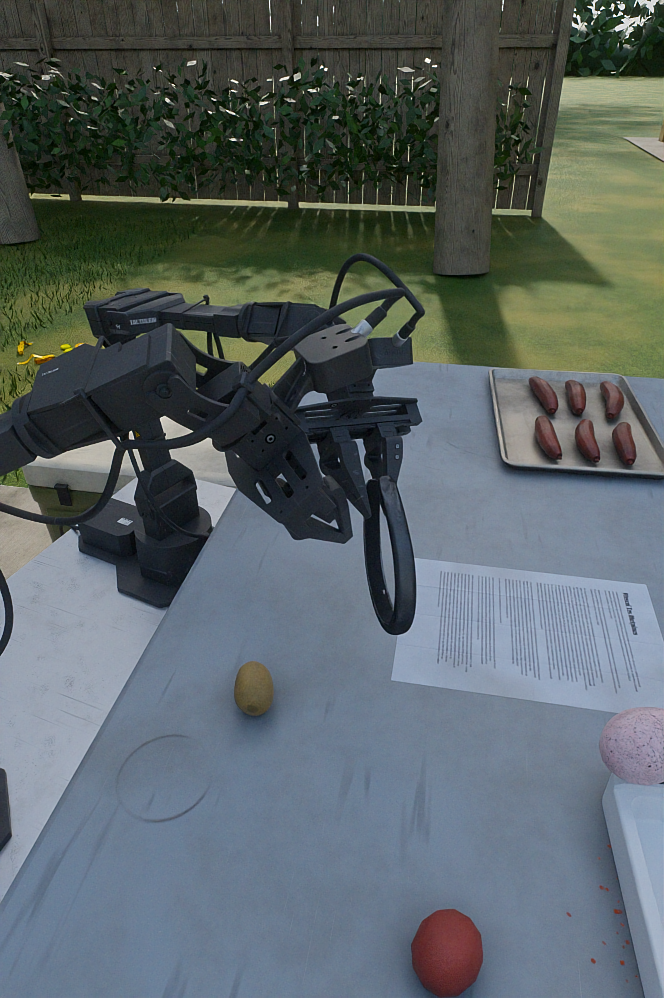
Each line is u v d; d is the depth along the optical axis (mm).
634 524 935
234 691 655
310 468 460
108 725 656
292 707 673
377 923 506
